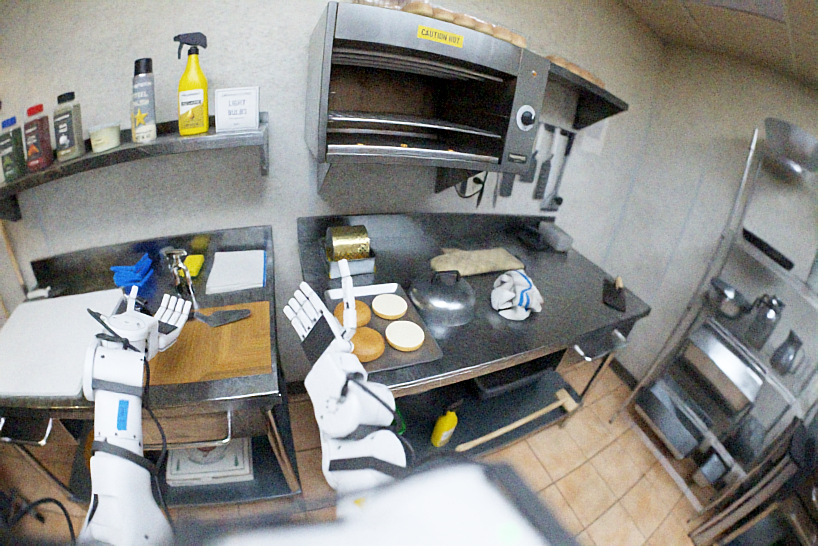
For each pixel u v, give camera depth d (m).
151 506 0.259
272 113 0.910
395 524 0.113
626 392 1.882
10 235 0.585
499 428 1.334
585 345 0.987
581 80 0.902
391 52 0.652
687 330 1.447
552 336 0.877
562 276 1.226
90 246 0.829
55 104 0.504
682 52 1.104
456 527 0.113
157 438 0.585
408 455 1.186
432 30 0.566
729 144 1.026
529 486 0.142
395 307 0.873
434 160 0.754
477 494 0.135
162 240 0.941
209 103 0.803
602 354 0.991
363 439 0.389
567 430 1.611
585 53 1.139
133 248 0.900
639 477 1.302
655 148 1.534
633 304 1.113
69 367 0.497
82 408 0.445
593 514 1.154
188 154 0.861
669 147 1.432
